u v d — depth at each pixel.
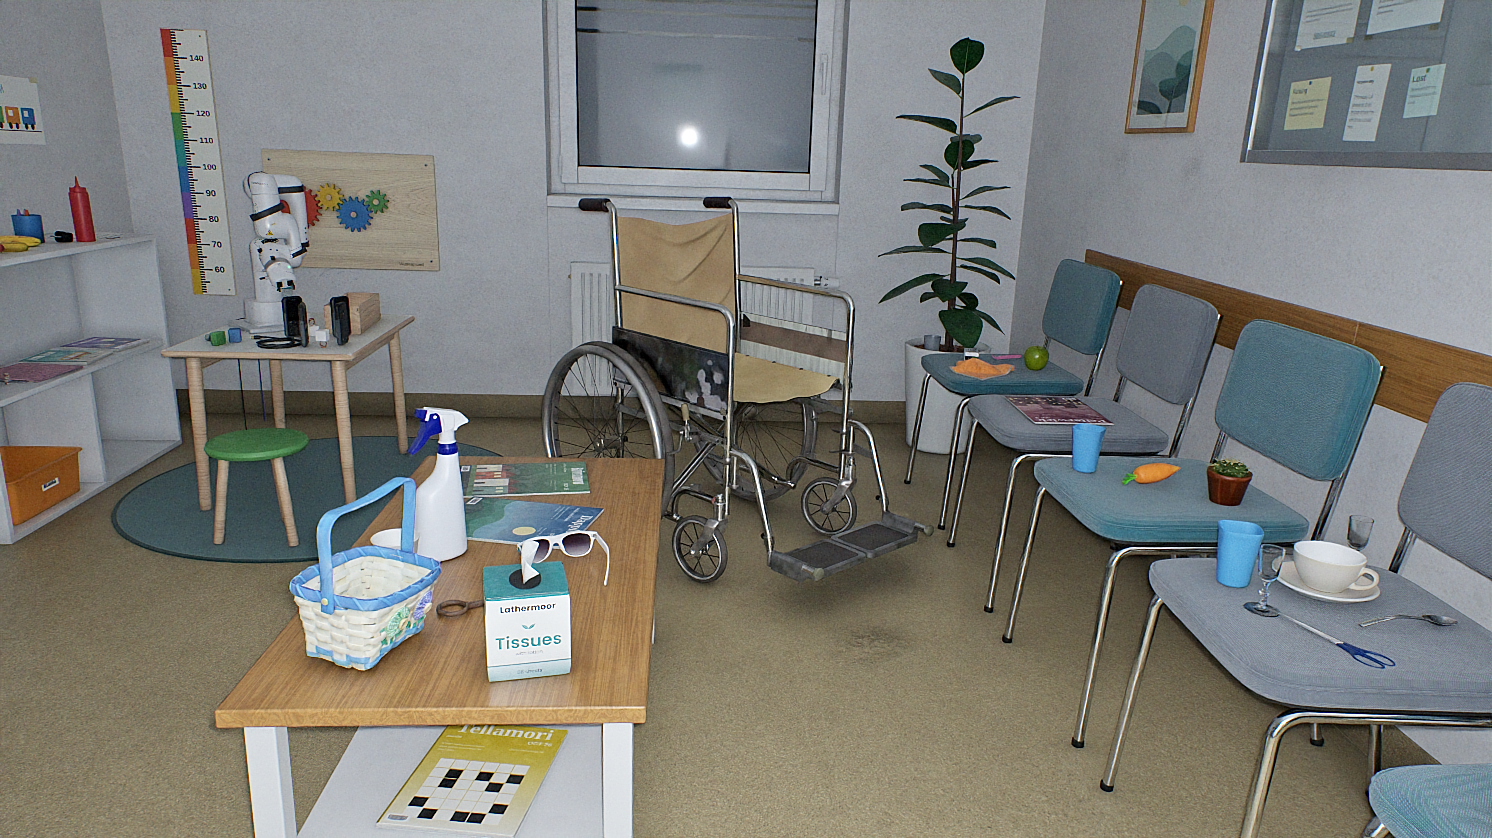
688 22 4.146
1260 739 2.161
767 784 1.947
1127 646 2.541
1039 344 4.075
